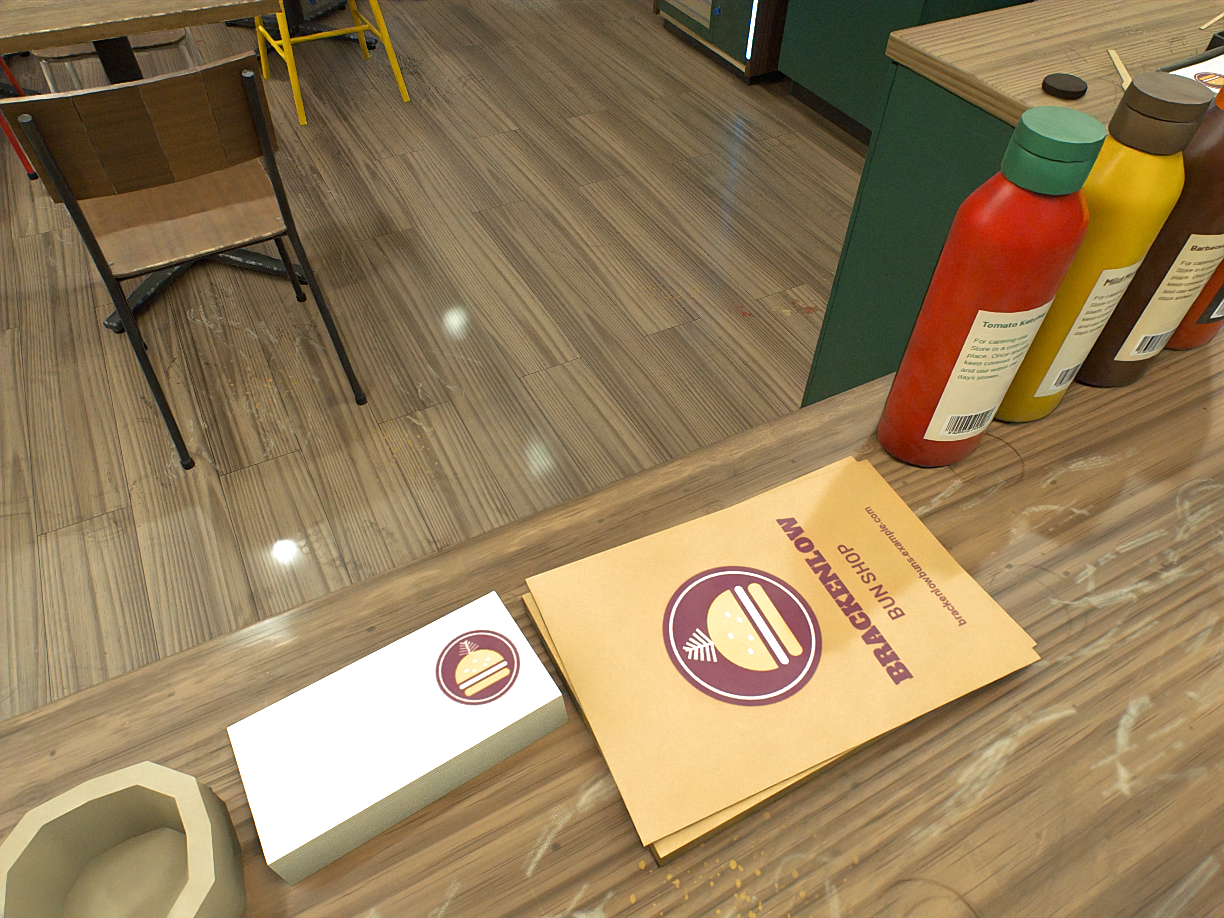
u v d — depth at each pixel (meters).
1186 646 0.527
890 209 1.341
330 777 0.424
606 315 2.225
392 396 1.992
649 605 0.520
